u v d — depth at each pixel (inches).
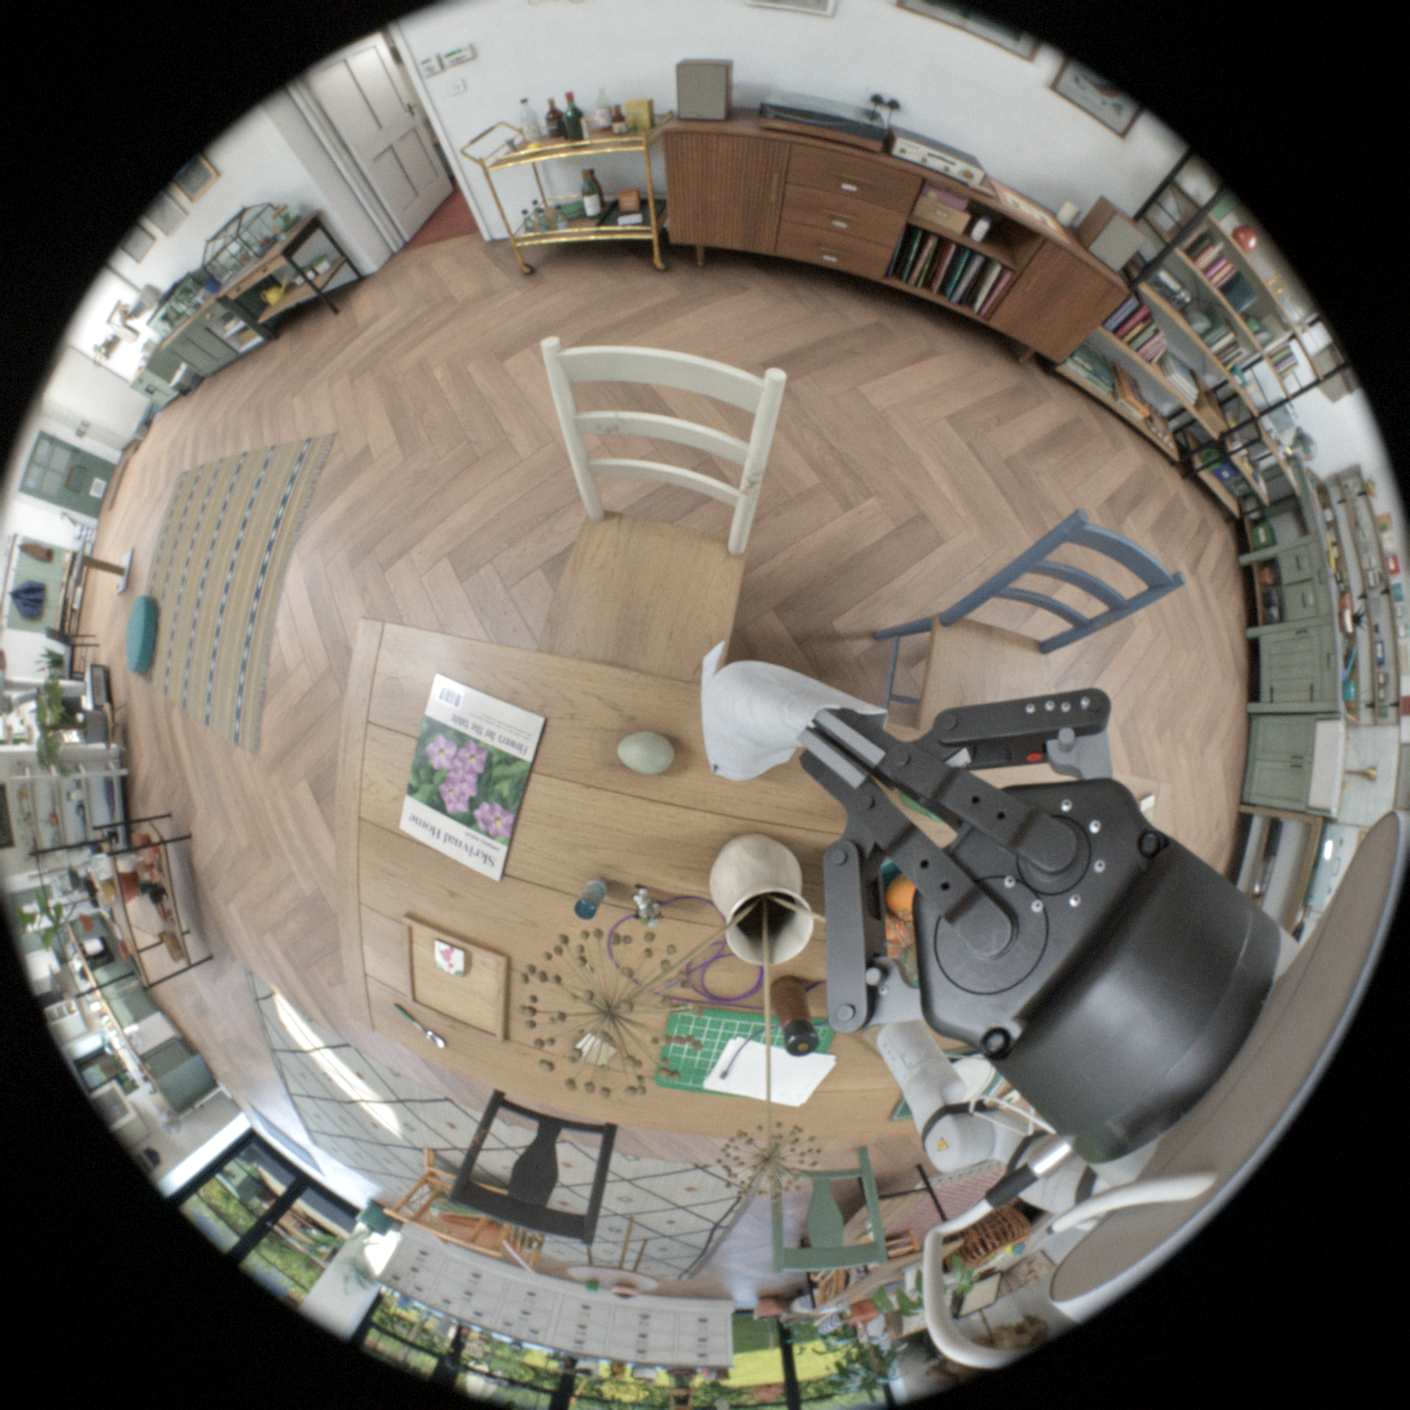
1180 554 55.32
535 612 55.72
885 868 24.04
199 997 53.24
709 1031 24.74
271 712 55.72
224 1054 52.37
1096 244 22.80
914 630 43.00
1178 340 31.96
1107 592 24.97
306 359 58.75
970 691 37.05
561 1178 51.88
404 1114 52.46
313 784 55.22
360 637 25.97
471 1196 19.13
